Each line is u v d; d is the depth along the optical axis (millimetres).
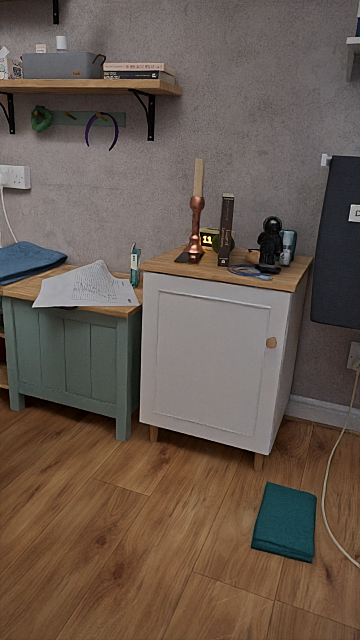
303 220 1574
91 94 1705
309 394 1752
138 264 1683
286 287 1232
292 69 1452
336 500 1378
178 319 1384
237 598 1058
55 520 1250
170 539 1209
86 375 1589
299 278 1297
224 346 1355
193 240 1523
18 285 1628
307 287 1636
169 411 1494
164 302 1384
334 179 1179
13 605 1015
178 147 1653
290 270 1382
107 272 1707
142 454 1539
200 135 1613
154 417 1523
